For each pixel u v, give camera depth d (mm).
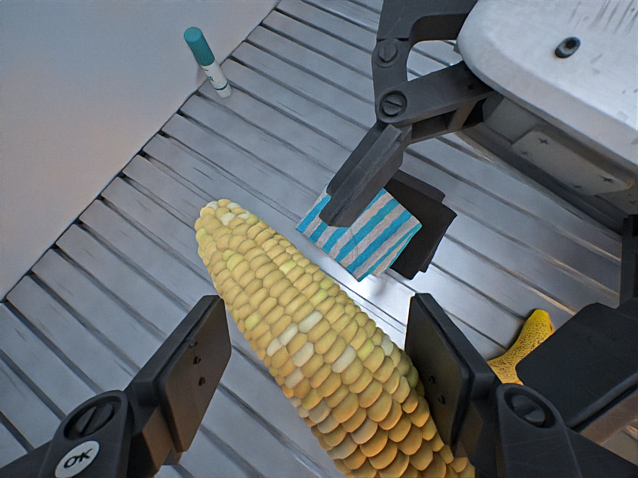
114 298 328
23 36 224
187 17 333
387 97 81
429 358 79
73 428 50
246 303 88
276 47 422
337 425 76
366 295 310
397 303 307
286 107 389
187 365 68
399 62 83
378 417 73
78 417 52
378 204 311
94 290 324
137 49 305
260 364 305
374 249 308
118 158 356
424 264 307
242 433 276
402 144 79
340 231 321
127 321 312
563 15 53
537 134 71
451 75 73
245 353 309
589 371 68
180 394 65
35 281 332
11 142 255
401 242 299
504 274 323
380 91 85
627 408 59
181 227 342
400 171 341
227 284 90
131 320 312
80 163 319
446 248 322
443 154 358
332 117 381
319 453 269
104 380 295
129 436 51
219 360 90
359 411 74
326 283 95
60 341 308
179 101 389
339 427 76
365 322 92
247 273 88
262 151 370
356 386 76
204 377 76
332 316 85
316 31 428
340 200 81
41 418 286
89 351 304
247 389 287
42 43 236
